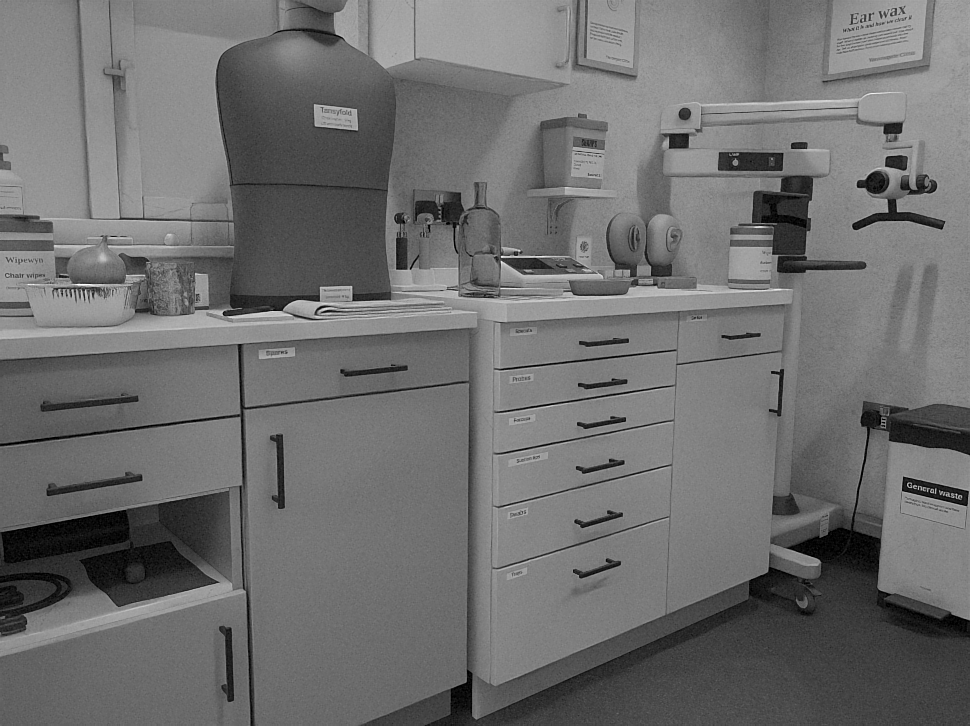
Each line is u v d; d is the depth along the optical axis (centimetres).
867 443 265.7
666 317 190.9
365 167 161.9
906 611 231.2
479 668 174.0
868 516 265.8
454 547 165.7
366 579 153.3
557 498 175.4
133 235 178.3
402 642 160.3
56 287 121.9
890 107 222.7
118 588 136.3
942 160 243.6
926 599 222.6
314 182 155.8
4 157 163.8
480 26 183.2
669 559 202.5
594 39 232.7
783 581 251.1
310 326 137.9
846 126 265.4
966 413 227.9
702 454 205.9
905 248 254.0
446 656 167.7
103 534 153.3
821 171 243.2
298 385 140.0
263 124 151.0
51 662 120.4
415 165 201.5
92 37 168.8
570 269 208.0
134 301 137.0
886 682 193.3
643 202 254.6
